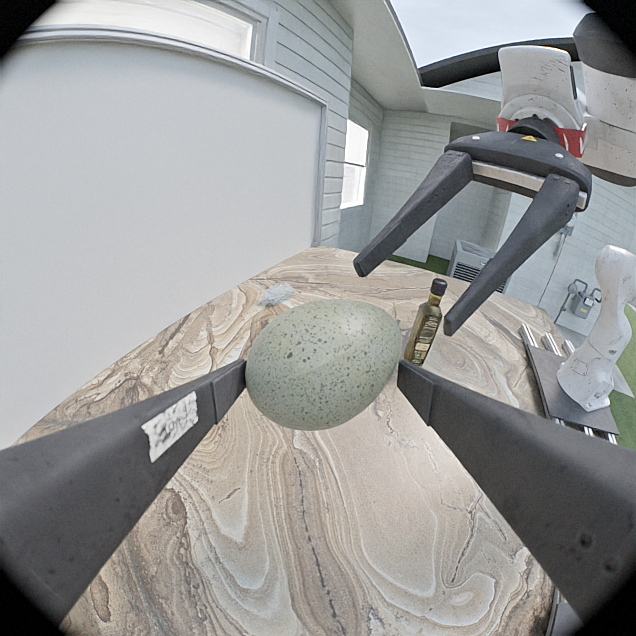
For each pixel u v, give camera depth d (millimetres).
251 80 528
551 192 84
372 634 120
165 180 467
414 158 3153
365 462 351
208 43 493
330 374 82
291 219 1034
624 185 94
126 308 483
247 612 142
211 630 108
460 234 3913
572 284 2046
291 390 82
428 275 1057
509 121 130
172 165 465
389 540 239
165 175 461
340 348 85
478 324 725
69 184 265
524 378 506
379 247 132
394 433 398
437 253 4316
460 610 126
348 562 214
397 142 3136
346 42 979
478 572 170
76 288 350
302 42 732
